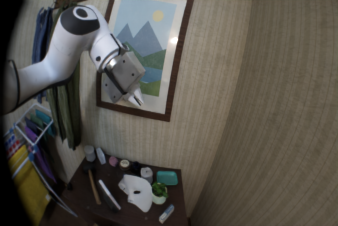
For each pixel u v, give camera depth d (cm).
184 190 84.4
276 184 28.2
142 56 51.2
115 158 59.2
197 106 65.0
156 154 69.5
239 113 58.8
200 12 50.7
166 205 48.8
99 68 22.0
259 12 46.2
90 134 57.2
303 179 19.4
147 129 63.6
